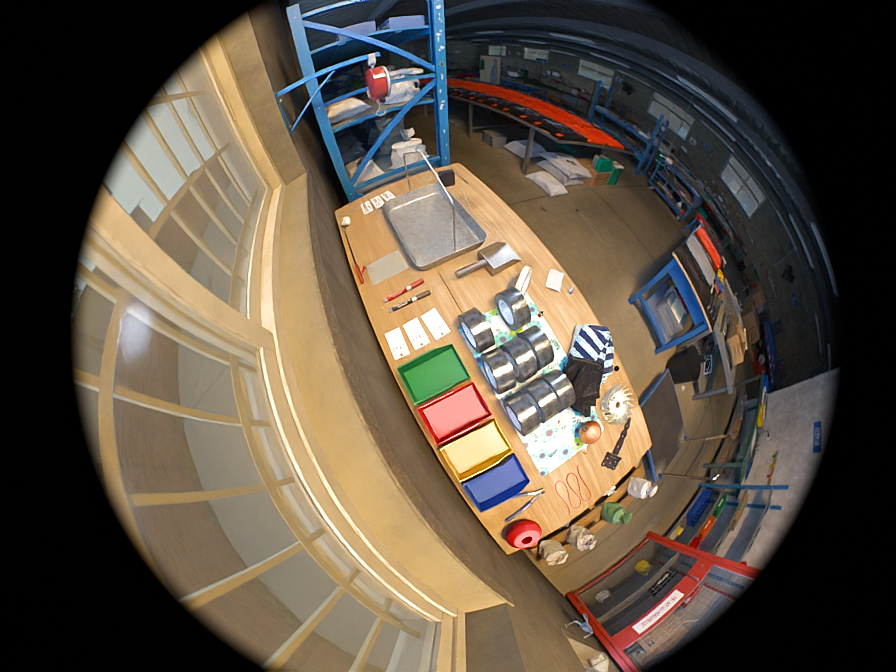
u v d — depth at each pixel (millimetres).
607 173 1851
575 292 779
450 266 809
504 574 356
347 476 301
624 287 1634
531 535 458
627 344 1485
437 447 638
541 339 607
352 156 1200
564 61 2435
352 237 867
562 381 576
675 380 1256
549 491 580
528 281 748
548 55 2547
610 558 848
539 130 1322
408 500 292
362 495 291
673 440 1056
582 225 1829
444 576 233
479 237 833
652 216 2013
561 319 749
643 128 2947
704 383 1176
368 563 187
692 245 840
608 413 649
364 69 817
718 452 954
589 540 766
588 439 567
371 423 353
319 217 633
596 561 873
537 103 1638
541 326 741
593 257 1715
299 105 496
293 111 381
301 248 437
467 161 2125
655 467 1010
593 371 614
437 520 323
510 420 657
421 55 4224
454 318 753
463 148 2242
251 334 261
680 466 1079
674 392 1181
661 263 1748
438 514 366
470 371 704
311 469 258
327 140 605
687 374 1078
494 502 535
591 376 625
